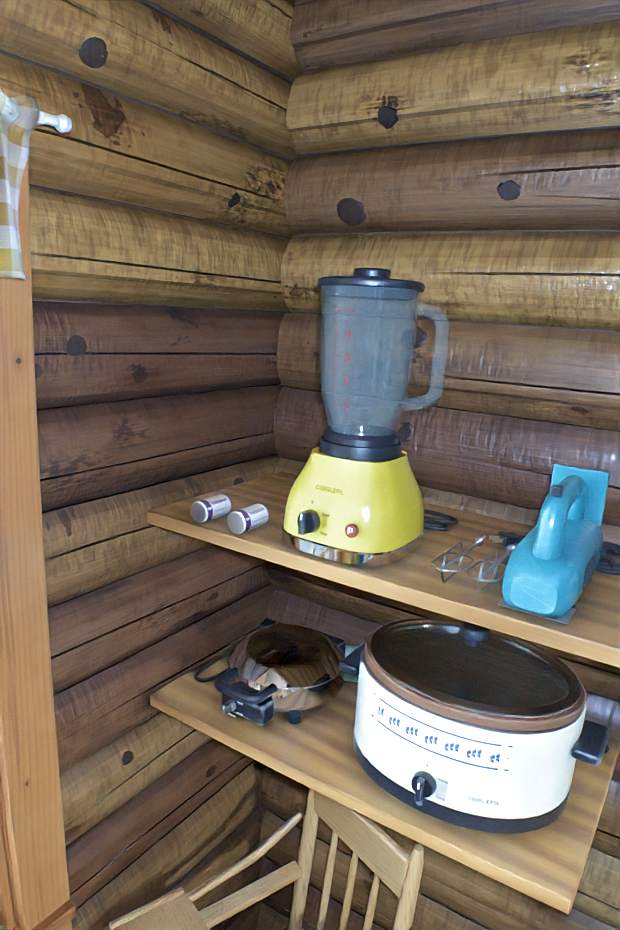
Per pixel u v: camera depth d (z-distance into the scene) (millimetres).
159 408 1070
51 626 953
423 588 788
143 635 1116
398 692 864
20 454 830
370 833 1104
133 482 1049
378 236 1163
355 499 838
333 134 1161
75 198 887
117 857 1152
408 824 850
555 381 1007
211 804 1403
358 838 1134
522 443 1057
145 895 1234
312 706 1053
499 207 1019
